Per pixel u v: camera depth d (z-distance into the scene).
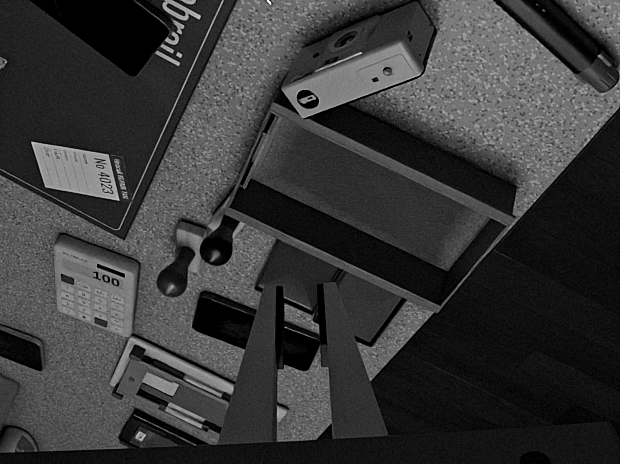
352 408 0.225
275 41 0.759
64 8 0.781
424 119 0.773
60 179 0.959
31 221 1.032
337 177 0.840
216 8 0.748
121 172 0.924
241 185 0.825
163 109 0.846
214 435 1.210
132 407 1.270
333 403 0.227
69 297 1.087
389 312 0.943
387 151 0.765
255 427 0.220
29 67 0.856
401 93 0.760
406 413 2.731
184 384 1.139
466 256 0.846
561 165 0.765
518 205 0.810
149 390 1.198
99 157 0.917
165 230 0.974
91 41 0.798
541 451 0.182
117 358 1.188
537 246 2.102
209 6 0.749
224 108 0.828
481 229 0.838
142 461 0.186
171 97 0.832
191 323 1.083
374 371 1.047
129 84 0.836
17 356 1.243
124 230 0.989
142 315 1.100
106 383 1.243
